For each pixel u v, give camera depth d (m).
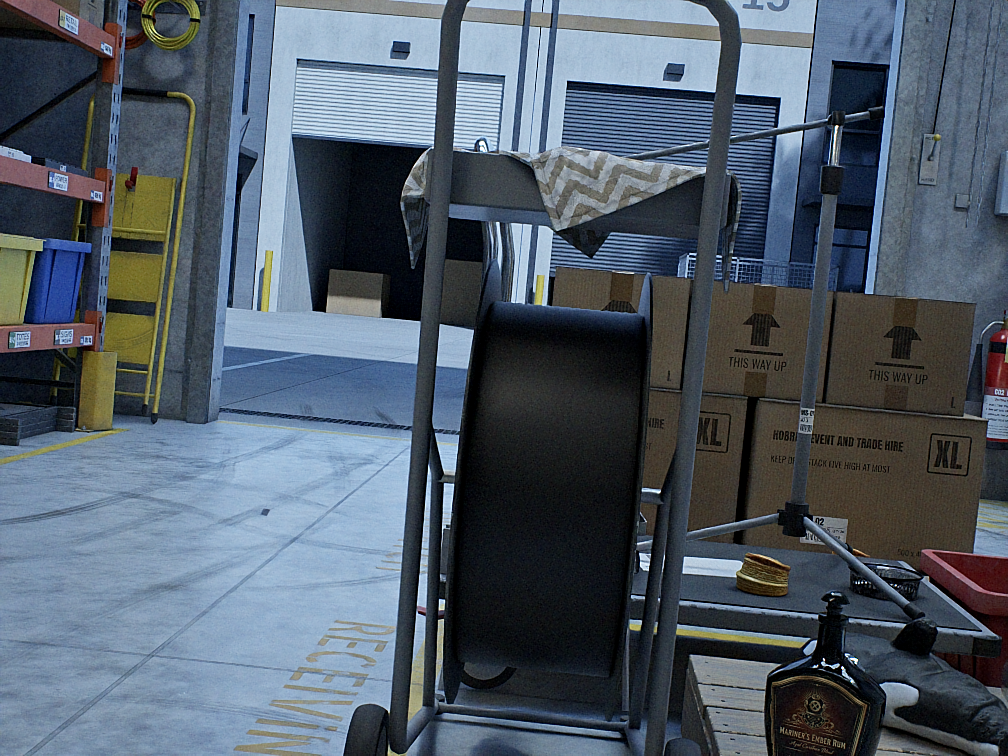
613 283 2.826
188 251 5.359
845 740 1.387
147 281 5.225
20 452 4.135
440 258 1.421
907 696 1.651
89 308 4.797
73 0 4.442
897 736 1.656
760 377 2.818
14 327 4.125
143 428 5.021
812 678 1.404
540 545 1.443
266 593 2.589
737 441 2.820
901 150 5.093
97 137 4.772
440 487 1.682
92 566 2.685
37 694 1.874
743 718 1.671
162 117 5.334
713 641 2.532
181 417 5.395
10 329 4.087
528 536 1.443
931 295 5.182
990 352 5.079
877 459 2.804
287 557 2.940
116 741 1.718
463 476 1.459
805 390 2.246
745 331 2.814
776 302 2.808
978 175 5.145
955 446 2.794
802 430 2.248
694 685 1.852
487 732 1.884
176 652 2.138
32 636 2.156
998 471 5.205
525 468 1.443
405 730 1.496
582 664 1.548
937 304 2.787
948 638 1.974
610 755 1.835
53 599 2.400
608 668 1.551
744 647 2.508
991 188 5.144
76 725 1.764
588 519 1.436
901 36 5.133
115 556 2.795
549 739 1.879
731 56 1.347
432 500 1.692
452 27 1.363
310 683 2.038
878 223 5.219
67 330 4.531
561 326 1.560
